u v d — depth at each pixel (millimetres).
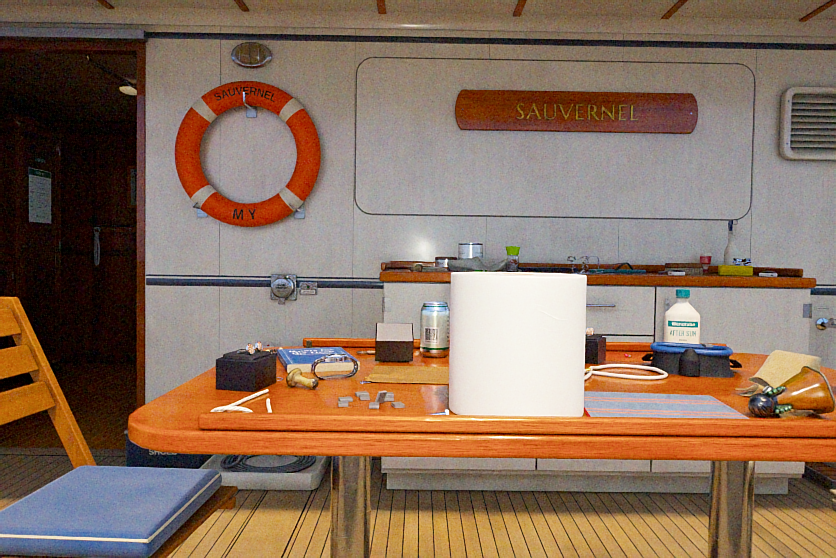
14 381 4587
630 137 3065
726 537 1183
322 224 3073
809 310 2541
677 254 3091
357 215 3073
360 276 3083
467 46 3051
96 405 3973
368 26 3037
